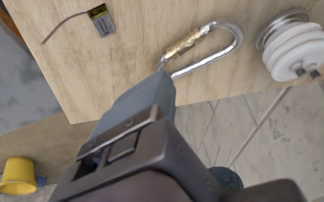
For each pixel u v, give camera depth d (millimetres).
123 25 266
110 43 284
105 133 98
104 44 284
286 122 523
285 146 539
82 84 338
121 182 64
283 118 530
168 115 93
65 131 1740
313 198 484
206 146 1095
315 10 278
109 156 82
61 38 272
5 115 539
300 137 488
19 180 1872
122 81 341
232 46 297
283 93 524
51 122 1625
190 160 74
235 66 340
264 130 609
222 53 303
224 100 820
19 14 244
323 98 421
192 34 272
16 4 235
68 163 2218
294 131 503
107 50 292
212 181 83
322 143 438
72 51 288
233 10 265
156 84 103
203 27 267
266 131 601
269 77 369
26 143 1830
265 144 615
